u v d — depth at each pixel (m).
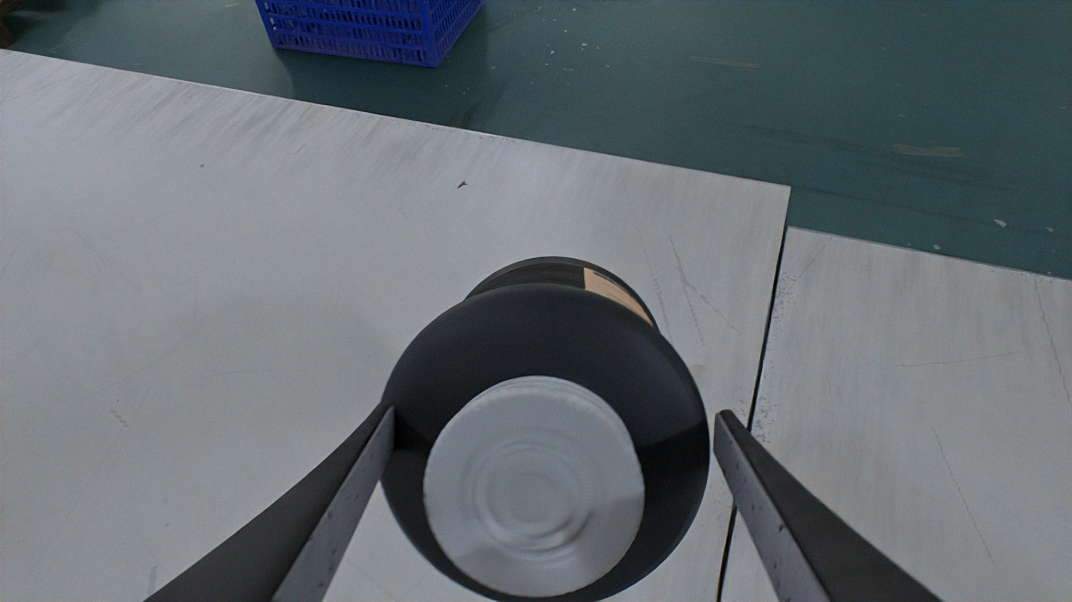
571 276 0.220
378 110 1.975
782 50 2.029
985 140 1.702
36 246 0.617
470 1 2.232
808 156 1.711
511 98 1.967
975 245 1.482
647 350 0.172
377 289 0.554
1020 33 1.998
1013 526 0.398
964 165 1.649
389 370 0.501
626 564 0.179
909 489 0.416
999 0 2.124
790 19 2.139
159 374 0.514
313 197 0.634
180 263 0.590
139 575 0.415
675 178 0.616
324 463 0.147
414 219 0.605
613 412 0.166
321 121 0.713
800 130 1.779
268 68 2.170
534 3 2.322
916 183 1.620
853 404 0.456
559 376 0.172
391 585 0.401
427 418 0.177
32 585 0.416
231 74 2.162
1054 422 0.438
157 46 2.314
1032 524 0.398
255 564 0.112
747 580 0.389
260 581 0.109
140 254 0.601
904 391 0.460
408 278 0.559
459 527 0.156
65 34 2.418
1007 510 0.404
